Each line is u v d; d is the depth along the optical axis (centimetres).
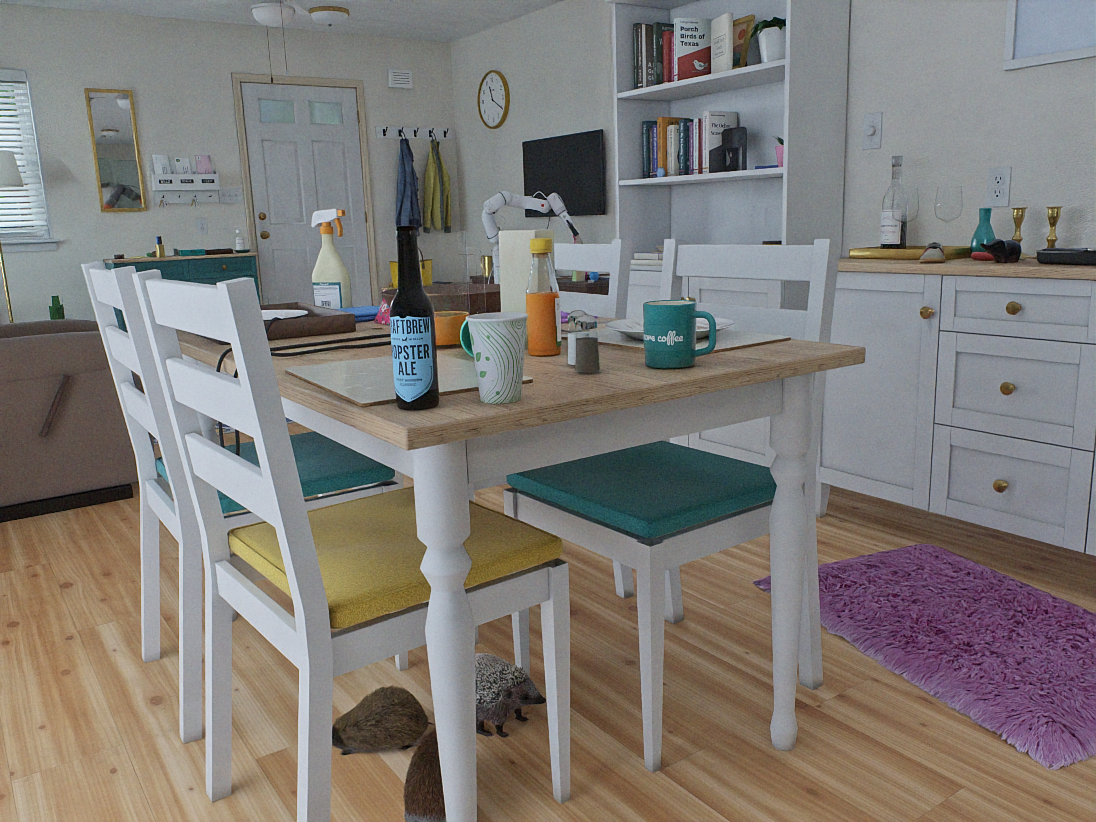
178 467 165.5
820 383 171.6
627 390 120.7
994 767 158.1
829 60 292.4
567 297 235.3
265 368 109.1
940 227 280.4
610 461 185.2
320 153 702.3
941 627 202.8
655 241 374.3
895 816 146.3
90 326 373.7
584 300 228.9
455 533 114.4
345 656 122.7
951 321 237.6
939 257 241.7
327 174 708.1
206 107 649.4
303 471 185.6
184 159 645.1
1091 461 213.5
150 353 159.8
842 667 194.2
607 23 585.0
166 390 142.4
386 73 722.8
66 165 604.7
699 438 339.1
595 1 591.6
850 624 208.5
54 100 595.1
